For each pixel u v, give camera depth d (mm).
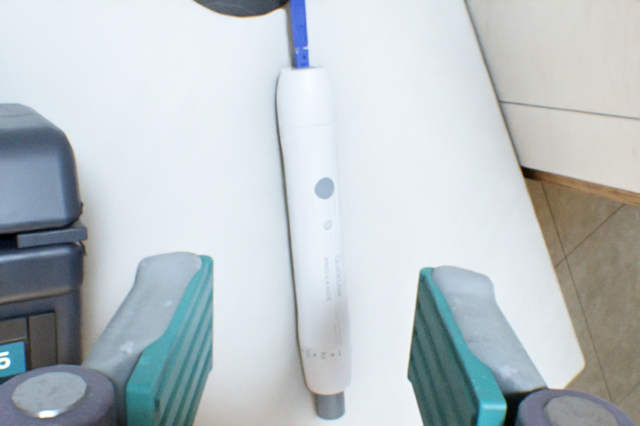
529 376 93
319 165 197
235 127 199
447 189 248
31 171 118
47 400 79
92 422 77
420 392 120
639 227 1843
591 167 234
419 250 248
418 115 233
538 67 225
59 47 170
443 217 250
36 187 118
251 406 226
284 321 224
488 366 94
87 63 174
